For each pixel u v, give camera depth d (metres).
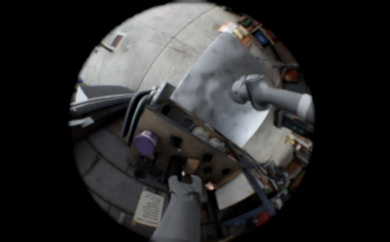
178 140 0.349
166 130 0.347
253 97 0.197
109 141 0.414
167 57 0.897
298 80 0.612
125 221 0.123
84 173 0.134
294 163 2.456
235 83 0.267
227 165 0.463
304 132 0.549
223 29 0.649
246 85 0.219
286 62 0.660
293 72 0.592
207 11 0.510
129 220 0.141
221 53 0.227
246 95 0.229
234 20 0.568
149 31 0.654
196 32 0.741
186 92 0.283
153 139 0.308
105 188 0.188
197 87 0.278
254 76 0.165
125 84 0.977
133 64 0.869
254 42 0.740
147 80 1.004
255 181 0.372
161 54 0.868
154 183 0.436
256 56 0.867
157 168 0.442
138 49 0.775
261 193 0.280
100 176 0.210
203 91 0.285
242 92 0.245
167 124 0.336
